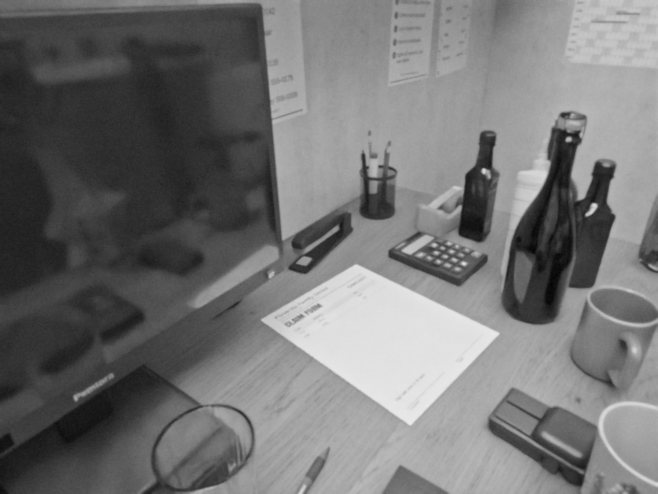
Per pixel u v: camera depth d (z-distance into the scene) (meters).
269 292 0.753
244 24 0.425
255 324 0.681
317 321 0.682
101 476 0.415
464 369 0.591
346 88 0.959
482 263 0.805
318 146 0.934
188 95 0.397
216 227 0.464
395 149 1.209
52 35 0.302
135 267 0.400
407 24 1.088
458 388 0.565
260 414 0.535
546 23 1.448
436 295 0.739
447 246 0.840
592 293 0.582
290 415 0.533
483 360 0.607
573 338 0.643
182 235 0.432
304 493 0.442
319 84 0.884
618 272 0.791
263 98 0.469
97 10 0.321
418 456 0.483
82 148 0.336
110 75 0.339
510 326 0.668
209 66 0.406
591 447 0.449
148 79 0.363
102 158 0.350
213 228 0.461
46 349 0.355
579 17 1.389
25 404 0.353
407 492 0.428
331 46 0.883
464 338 0.644
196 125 0.412
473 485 0.454
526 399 0.514
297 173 0.902
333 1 0.853
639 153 1.437
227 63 0.421
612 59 1.381
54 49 0.305
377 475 0.465
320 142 0.936
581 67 1.438
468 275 0.772
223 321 0.688
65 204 0.337
